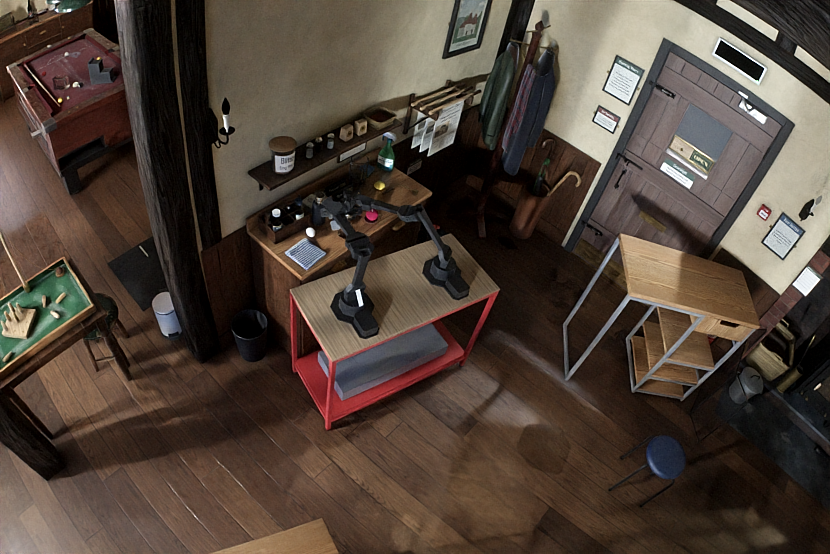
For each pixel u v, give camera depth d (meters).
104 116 3.587
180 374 3.001
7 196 3.698
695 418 3.305
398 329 2.502
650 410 3.380
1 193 3.709
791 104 2.396
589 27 3.116
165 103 1.755
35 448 2.124
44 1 4.585
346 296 2.422
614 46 3.077
